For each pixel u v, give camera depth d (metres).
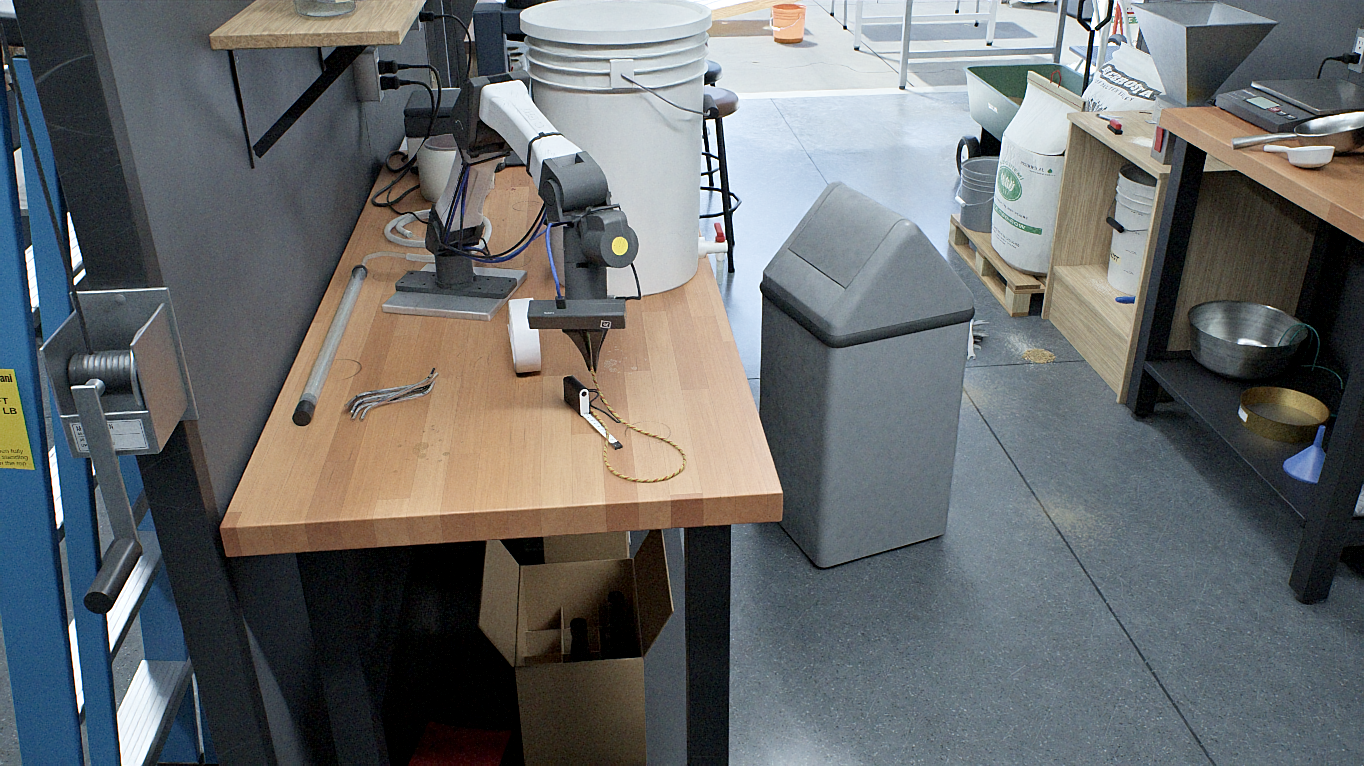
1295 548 2.805
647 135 1.823
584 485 1.438
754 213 4.996
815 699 2.363
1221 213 3.196
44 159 1.220
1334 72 3.242
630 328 1.847
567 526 1.413
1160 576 2.713
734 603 2.640
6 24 1.152
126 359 1.179
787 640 2.525
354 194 2.358
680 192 1.908
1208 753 2.223
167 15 1.320
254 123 1.653
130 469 1.845
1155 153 3.213
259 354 1.616
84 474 1.377
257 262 1.631
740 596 2.663
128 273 1.211
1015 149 3.930
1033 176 3.859
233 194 1.535
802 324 2.546
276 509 1.398
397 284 1.956
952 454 2.738
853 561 2.777
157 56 1.282
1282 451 2.825
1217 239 3.232
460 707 2.074
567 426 1.569
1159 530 2.878
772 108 6.573
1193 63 3.300
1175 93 3.464
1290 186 2.490
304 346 1.800
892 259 2.418
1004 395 3.511
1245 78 3.673
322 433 1.559
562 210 1.496
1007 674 2.423
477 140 1.658
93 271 1.206
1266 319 3.259
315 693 1.825
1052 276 3.921
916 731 2.281
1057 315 3.917
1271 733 2.267
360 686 1.624
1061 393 3.518
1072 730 2.279
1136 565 2.751
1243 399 3.000
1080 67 6.281
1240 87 3.703
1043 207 3.872
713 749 1.746
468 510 1.391
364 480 1.453
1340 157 2.623
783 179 5.413
